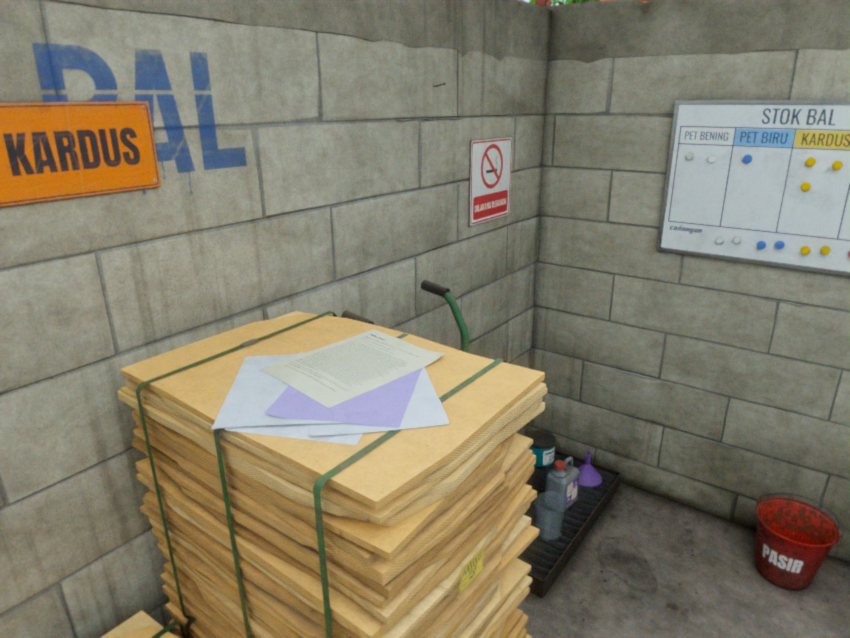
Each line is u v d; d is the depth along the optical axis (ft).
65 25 3.147
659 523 8.010
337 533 2.578
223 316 4.386
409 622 2.722
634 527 7.942
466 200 6.771
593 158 7.724
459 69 6.152
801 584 6.767
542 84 7.692
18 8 2.958
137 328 3.853
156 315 3.944
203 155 3.968
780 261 6.710
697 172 6.973
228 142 4.119
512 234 7.871
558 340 8.832
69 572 3.794
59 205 3.314
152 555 4.287
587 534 7.826
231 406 3.077
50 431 3.522
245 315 4.549
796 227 6.517
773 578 6.888
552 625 6.448
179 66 3.716
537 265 8.681
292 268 4.842
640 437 8.469
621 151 7.481
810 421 7.039
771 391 7.217
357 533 2.525
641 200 7.507
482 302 7.565
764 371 7.201
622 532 7.852
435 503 2.711
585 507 8.045
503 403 3.104
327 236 5.092
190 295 4.124
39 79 3.092
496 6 6.461
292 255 4.814
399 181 5.733
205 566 3.577
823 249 6.361
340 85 4.857
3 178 3.047
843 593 6.779
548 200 8.280
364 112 5.149
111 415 3.821
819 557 6.551
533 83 7.492
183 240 3.994
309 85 4.594
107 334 3.690
